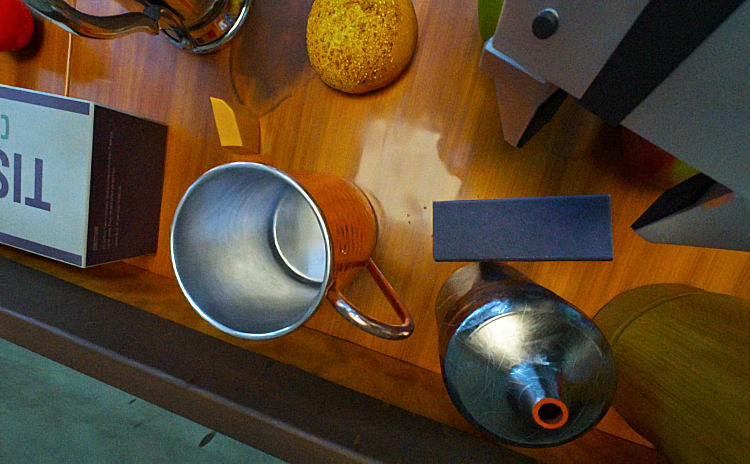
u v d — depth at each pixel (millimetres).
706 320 144
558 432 131
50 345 166
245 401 151
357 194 197
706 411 120
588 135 190
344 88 200
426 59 203
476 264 206
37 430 130
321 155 225
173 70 241
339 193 167
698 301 158
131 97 251
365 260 199
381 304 230
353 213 170
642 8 57
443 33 199
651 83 62
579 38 69
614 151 188
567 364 123
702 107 60
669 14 52
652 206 111
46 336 166
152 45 242
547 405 160
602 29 64
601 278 198
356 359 216
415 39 190
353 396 175
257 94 229
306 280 237
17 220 213
